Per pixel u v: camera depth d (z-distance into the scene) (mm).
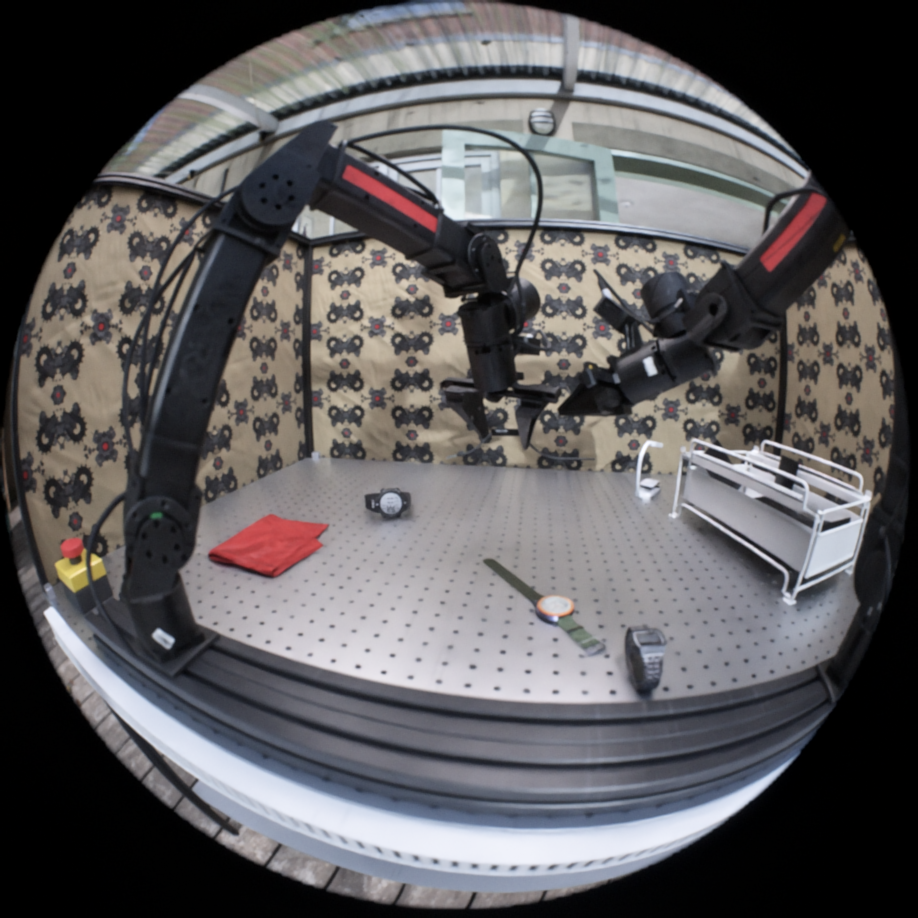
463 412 547
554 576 491
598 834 146
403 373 1029
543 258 899
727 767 140
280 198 235
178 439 234
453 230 382
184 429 236
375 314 1008
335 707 228
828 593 337
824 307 574
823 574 386
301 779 191
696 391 894
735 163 1163
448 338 988
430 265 414
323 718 216
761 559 473
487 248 405
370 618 401
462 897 392
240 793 169
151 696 223
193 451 242
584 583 470
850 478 523
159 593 219
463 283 436
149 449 218
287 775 192
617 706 223
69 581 279
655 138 1238
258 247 248
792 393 784
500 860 136
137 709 201
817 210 149
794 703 164
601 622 387
